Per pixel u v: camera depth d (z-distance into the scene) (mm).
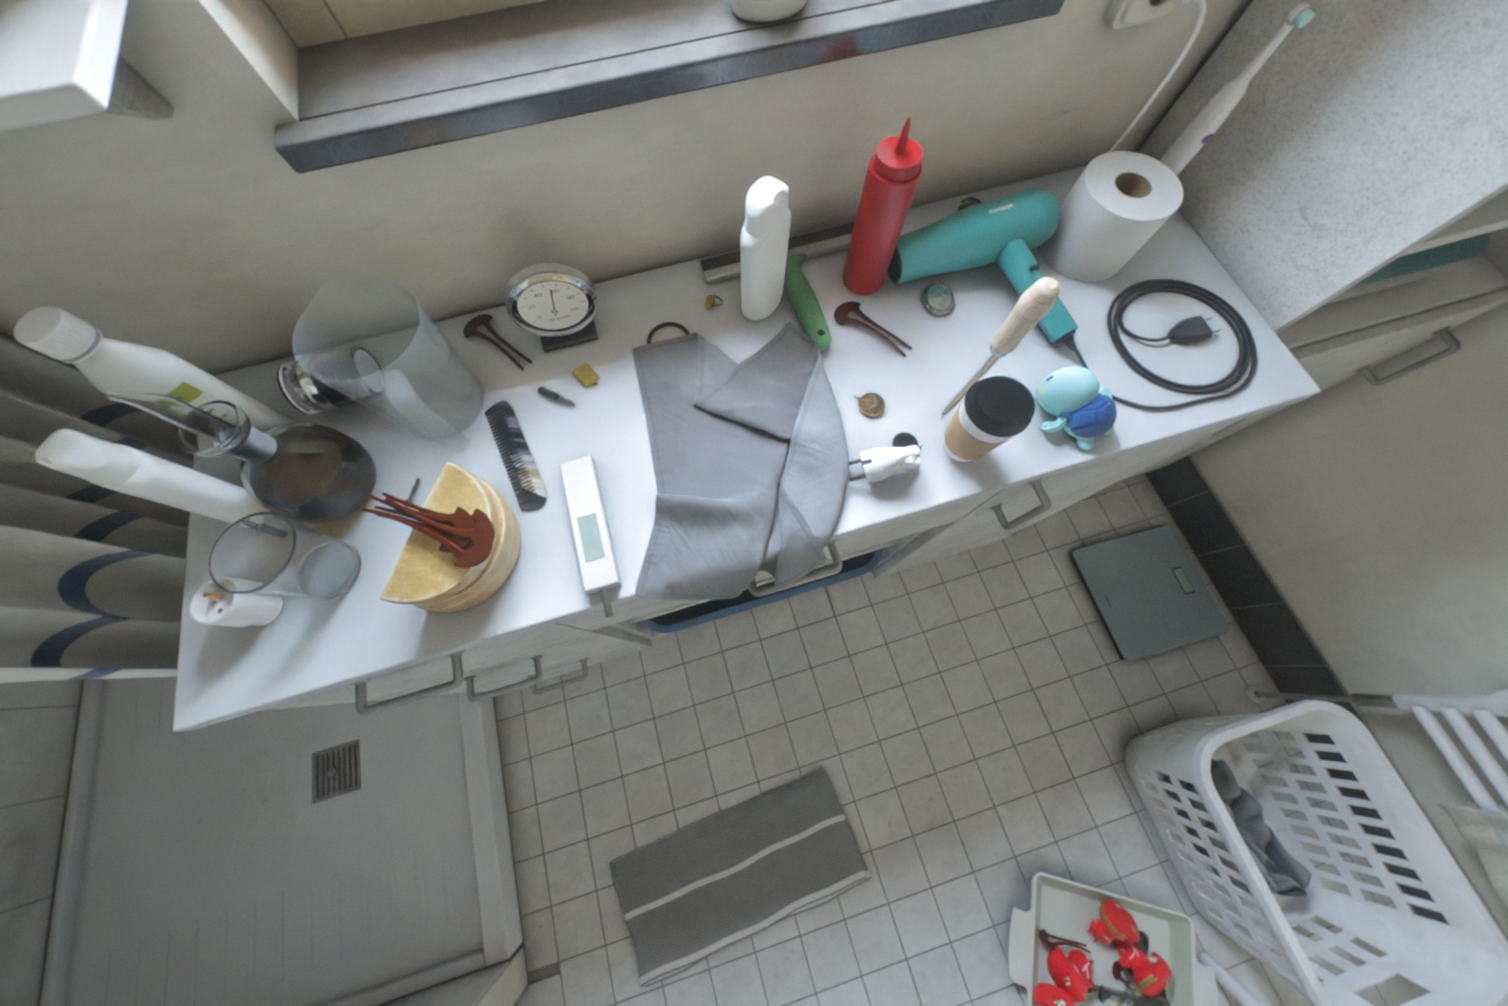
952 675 1306
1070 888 1126
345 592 539
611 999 1092
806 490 565
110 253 484
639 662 1326
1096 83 628
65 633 535
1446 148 472
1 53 292
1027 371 622
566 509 568
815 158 610
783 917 1130
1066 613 1356
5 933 1025
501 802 1199
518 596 536
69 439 415
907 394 613
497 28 470
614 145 528
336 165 445
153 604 624
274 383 628
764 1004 1087
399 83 445
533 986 1101
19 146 397
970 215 617
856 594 1379
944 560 1408
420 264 588
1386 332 745
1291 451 1120
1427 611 975
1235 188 639
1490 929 877
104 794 1195
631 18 473
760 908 1137
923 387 616
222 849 1155
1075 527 1436
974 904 1142
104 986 1072
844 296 664
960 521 814
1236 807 1151
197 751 1224
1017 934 1085
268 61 415
